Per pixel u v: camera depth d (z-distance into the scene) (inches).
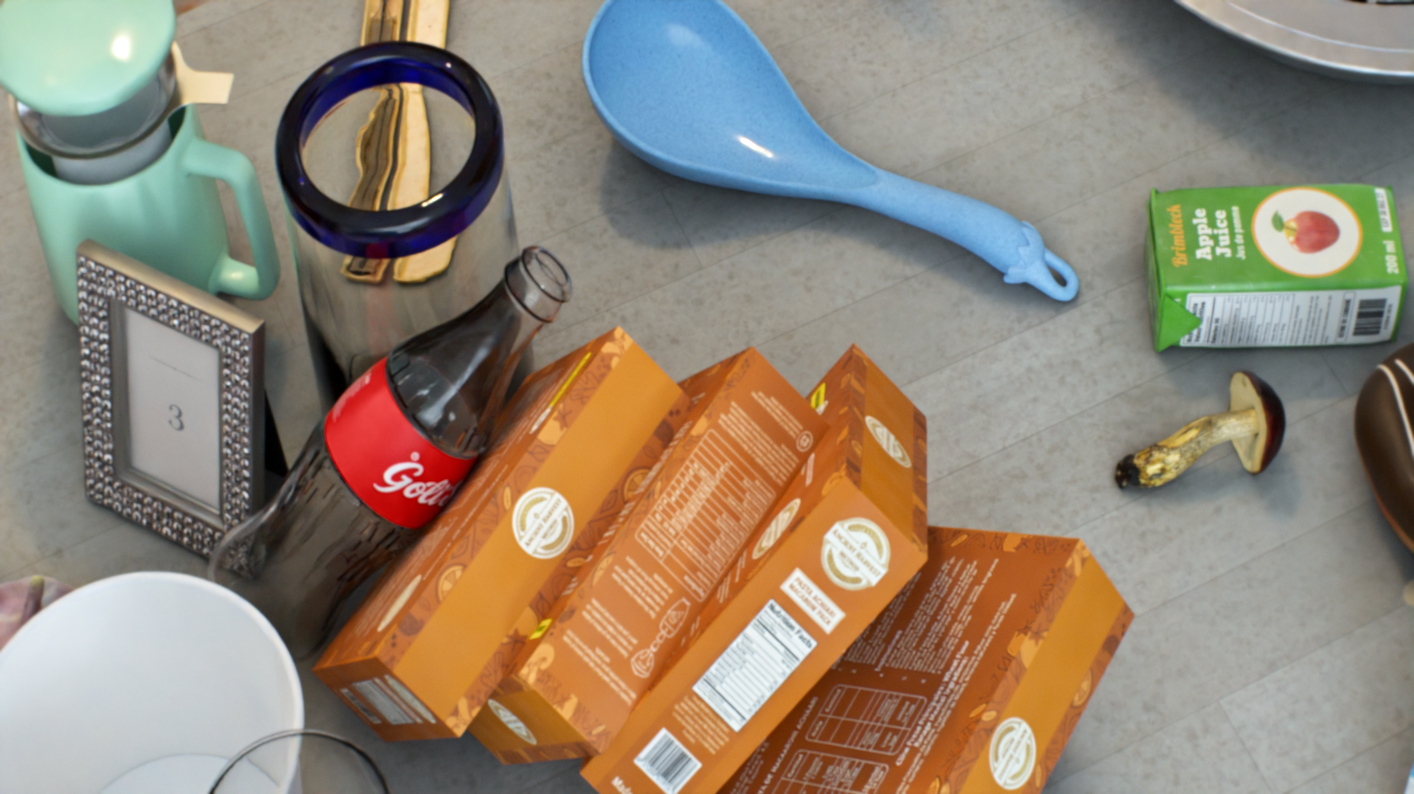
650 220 47.53
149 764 41.92
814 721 39.41
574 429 38.55
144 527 44.61
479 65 49.47
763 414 38.57
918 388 45.56
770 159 48.01
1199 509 44.19
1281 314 44.96
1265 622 43.07
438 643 37.72
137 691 40.91
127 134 46.38
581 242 47.33
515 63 49.46
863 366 40.71
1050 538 38.68
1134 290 46.46
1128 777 41.76
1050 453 44.83
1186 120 48.34
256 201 44.29
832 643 37.03
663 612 37.83
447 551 38.32
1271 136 48.10
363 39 49.50
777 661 37.15
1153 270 45.34
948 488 44.54
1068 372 45.64
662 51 48.39
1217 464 44.62
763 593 36.90
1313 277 44.56
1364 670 42.57
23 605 41.90
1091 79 48.88
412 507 41.01
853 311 46.41
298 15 50.24
